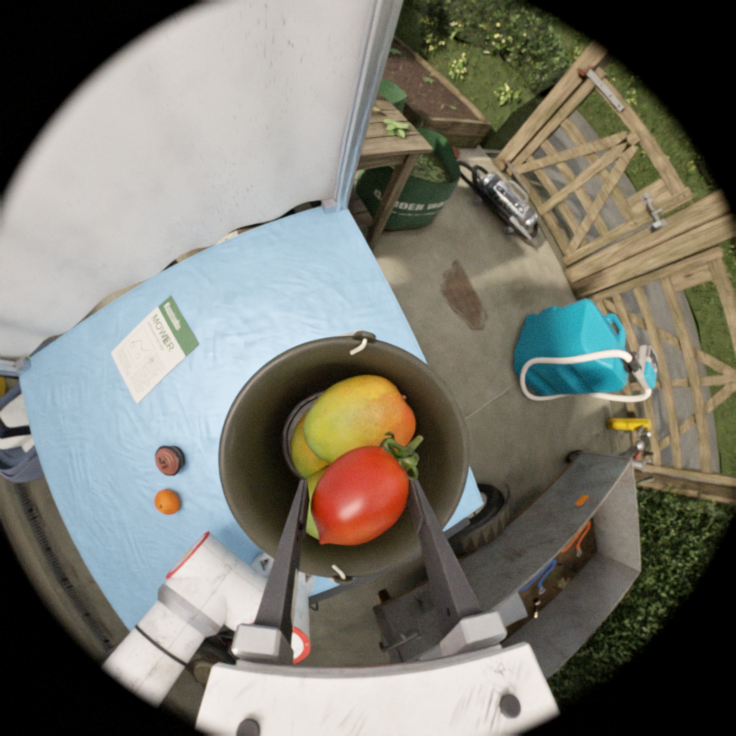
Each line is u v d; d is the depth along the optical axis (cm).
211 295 52.1
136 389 45.9
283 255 56.2
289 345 54.3
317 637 106.8
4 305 24.9
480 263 153.8
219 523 46.6
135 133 20.1
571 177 123.2
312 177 50.3
